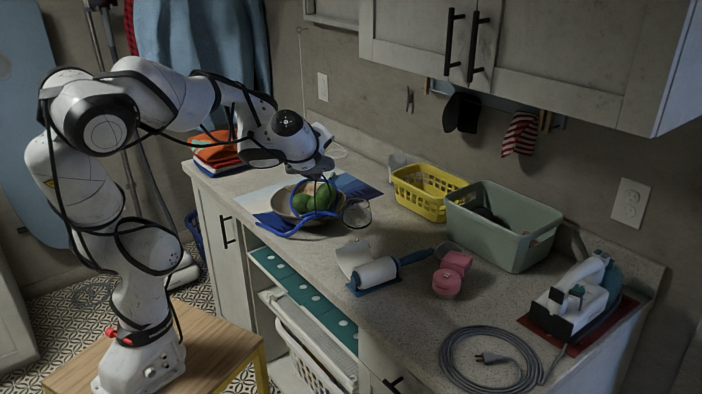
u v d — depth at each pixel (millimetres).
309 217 1412
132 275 1025
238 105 1154
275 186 1753
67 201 891
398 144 1821
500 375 1004
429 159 1713
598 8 813
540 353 1054
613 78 829
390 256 1280
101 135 805
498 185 1451
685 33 733
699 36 764
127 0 2102
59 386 1166
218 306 2272
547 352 1056
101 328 2452
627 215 1204
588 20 832
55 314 2547
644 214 1177
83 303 2606
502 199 1451
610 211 1243
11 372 2215
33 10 2112
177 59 2109
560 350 1061
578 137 1251
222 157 1814
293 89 2302
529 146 1349
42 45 2180
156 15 1987
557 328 1058
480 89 1045
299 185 1614
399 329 1123
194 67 2136
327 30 1953
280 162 1162
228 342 1282
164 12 2021
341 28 1879
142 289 1060
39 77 2219
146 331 1125
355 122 1992
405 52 1188
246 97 1128
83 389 1157
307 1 1918
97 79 863
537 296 1215
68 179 866
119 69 872
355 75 1899
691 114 873
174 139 996
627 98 813
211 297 2646
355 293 1231
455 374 1003
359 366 1304
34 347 2165
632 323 1164
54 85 841
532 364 1021
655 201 1147
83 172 881
